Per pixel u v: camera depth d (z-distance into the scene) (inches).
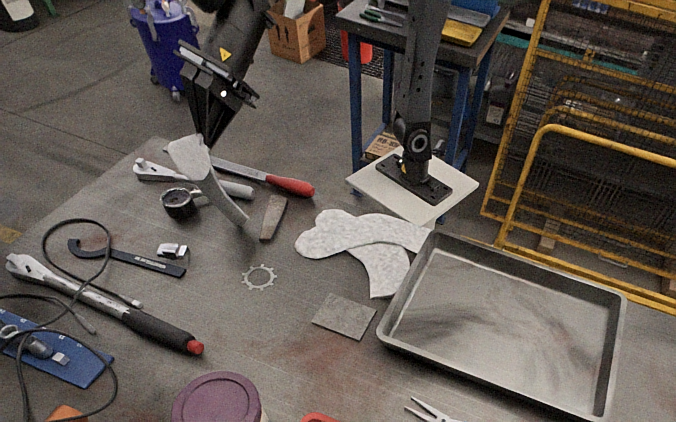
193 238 29.85
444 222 85.87
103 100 96.77
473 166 96.58
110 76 102.03
